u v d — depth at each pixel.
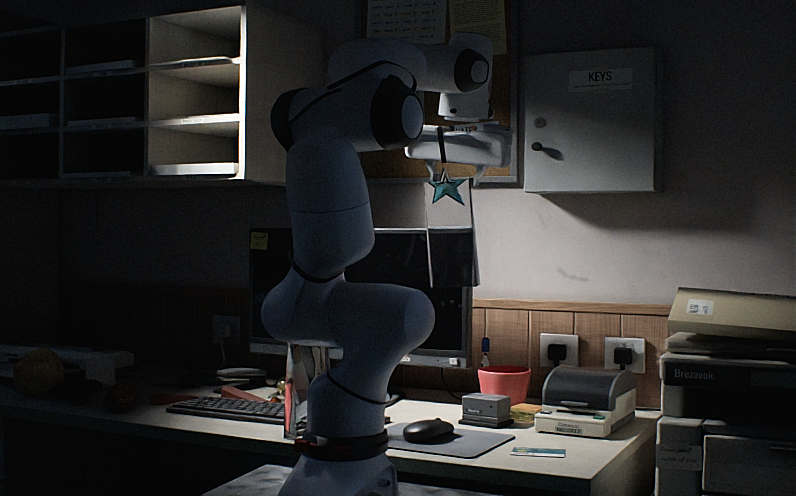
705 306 1.561
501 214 2.087
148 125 2.096
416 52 1.414
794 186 1.823
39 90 2.377
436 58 1.613
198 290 2.434
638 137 1.865
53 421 1.844
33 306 2.562
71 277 2.642
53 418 1.844
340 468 1.277
